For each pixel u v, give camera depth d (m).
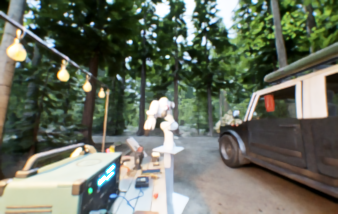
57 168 0.382
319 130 1.343
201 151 4.533
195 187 1.939
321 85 1.387
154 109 1.094
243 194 1.763
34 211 0.280
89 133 4.647
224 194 1.756
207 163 3.145
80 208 0.295
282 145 1.747
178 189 1.873
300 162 1.518
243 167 2.886
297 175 1.500
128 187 0.653
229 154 2.963
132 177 0.773
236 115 2.579
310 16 6.779
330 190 1.149
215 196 1.704
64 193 0.290
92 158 0.494
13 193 0.284
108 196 0.459
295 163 1.574
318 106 1.386
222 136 3.201
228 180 2.199
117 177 0.534
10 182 0.294
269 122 1.968
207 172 2.554
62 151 0.426
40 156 0.349
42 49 3.563
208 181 2.147
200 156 3.822
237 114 2.583
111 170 0.478
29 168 0.322
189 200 1.606
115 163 0.523
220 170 2.676
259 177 2.346
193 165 2.976
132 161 1.097
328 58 1.298
